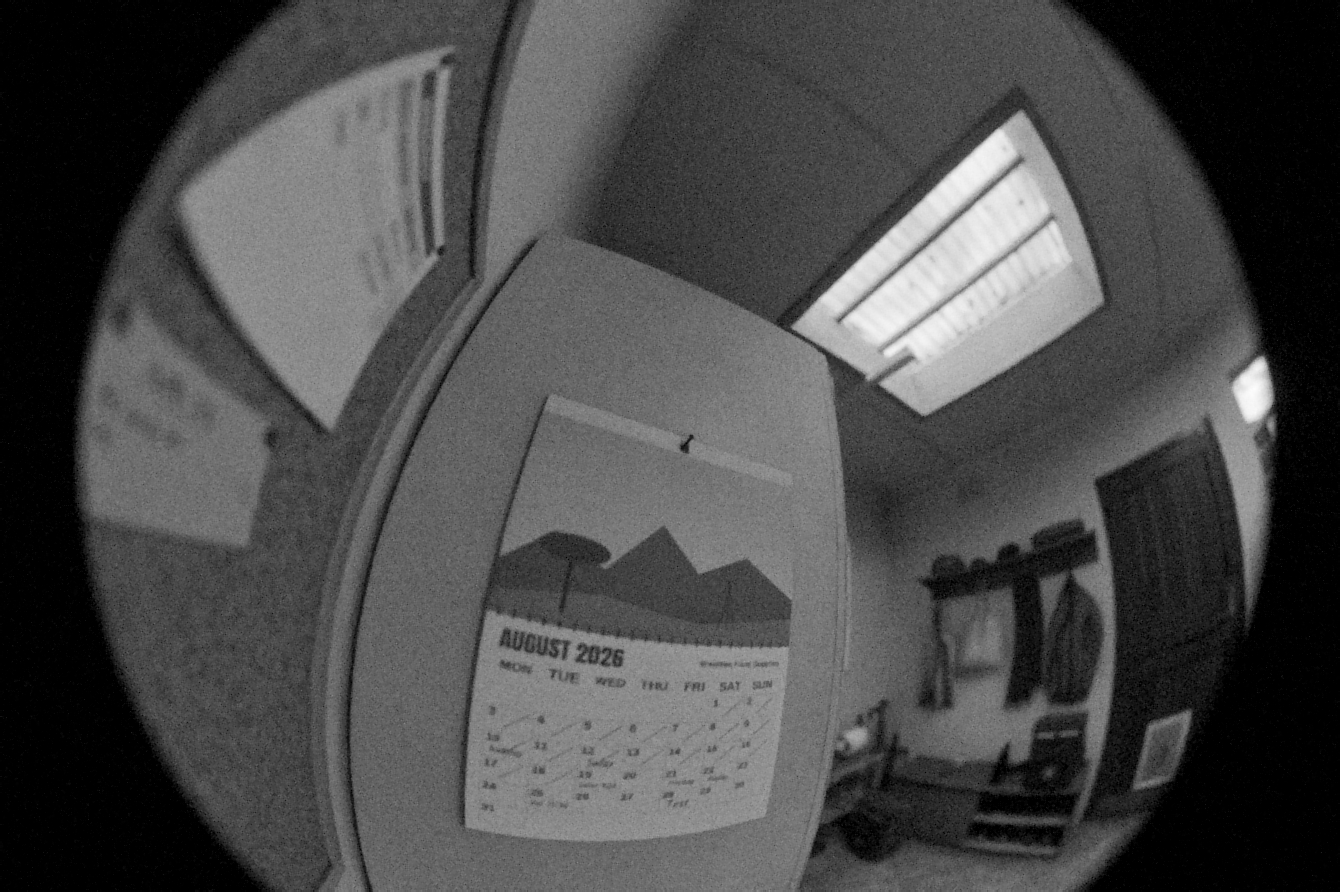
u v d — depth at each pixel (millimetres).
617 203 866
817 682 327
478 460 277
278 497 87
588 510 296
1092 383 917
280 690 67
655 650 269
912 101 410
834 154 633
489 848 131
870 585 2148
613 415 344
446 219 164
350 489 155
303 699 85
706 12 320
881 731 1530
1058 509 1165
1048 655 870
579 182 491
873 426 1741
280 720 57
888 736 1637
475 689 196
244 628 53
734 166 733
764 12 305
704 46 417
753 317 528
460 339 318
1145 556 512
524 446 300
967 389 1296
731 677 284
